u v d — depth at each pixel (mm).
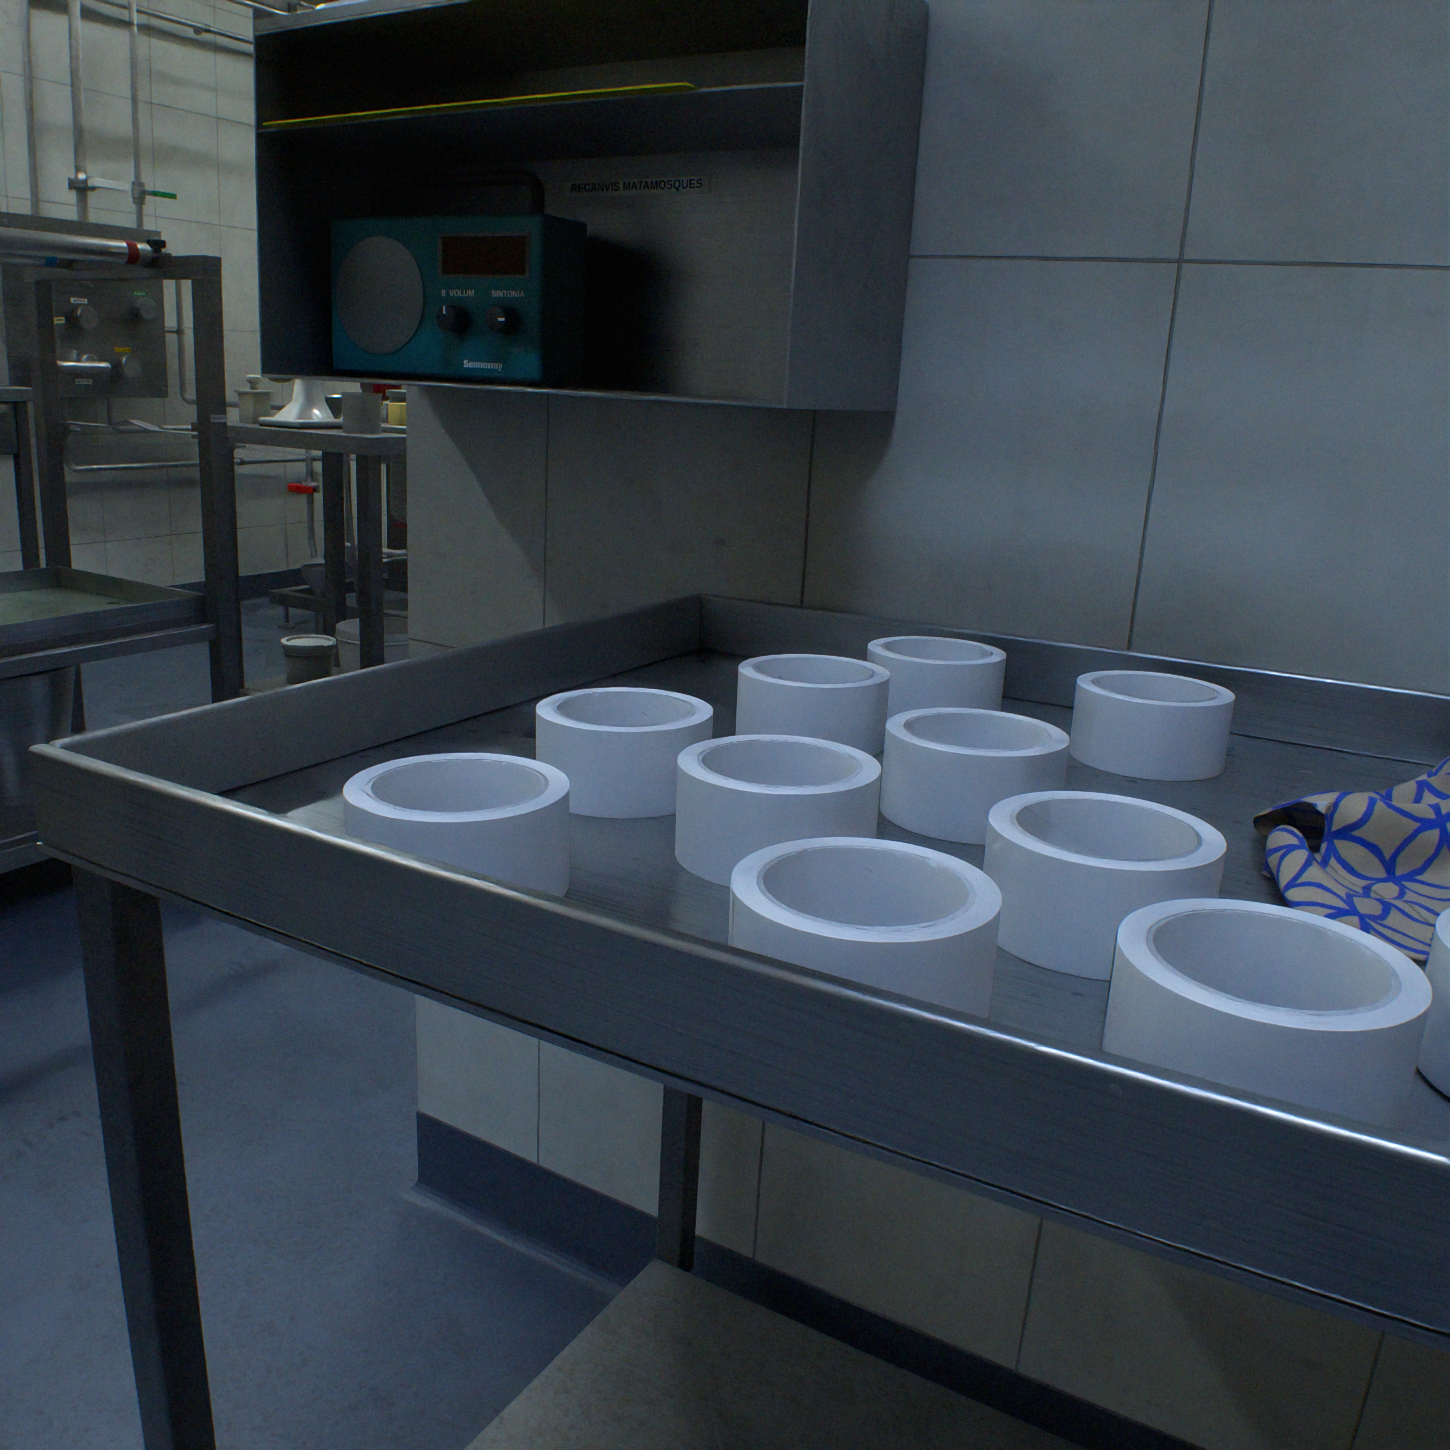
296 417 2800
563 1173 1409
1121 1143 335
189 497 4841
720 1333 1143
